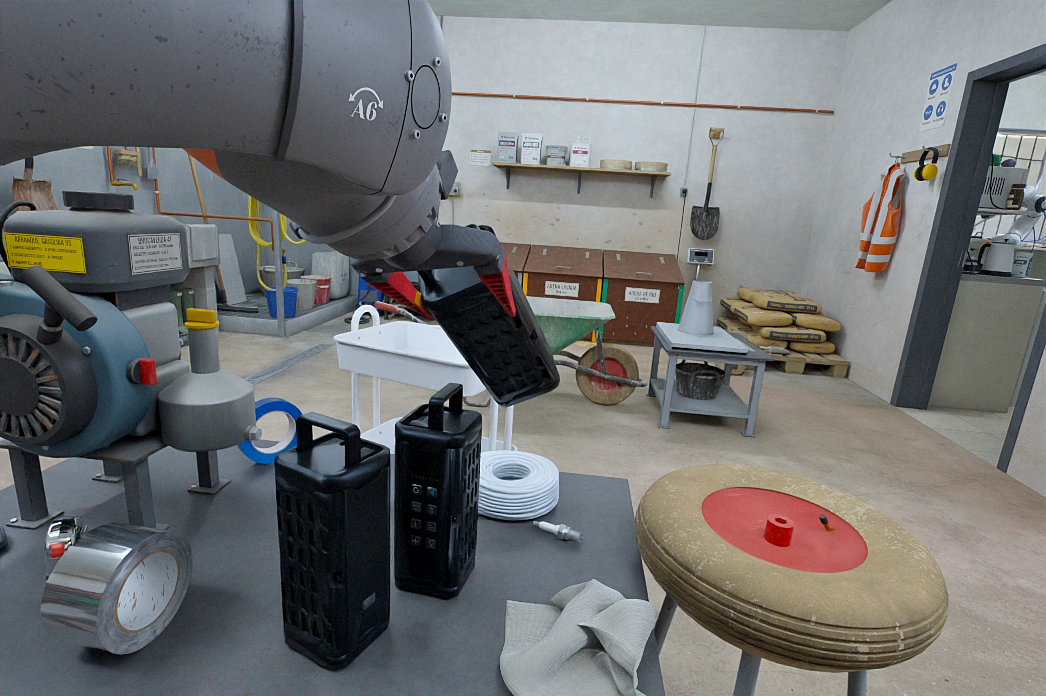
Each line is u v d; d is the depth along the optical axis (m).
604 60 5.040
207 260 4.124
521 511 0.833
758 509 0.817
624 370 3.213
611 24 4.963
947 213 3.321
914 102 3.709
